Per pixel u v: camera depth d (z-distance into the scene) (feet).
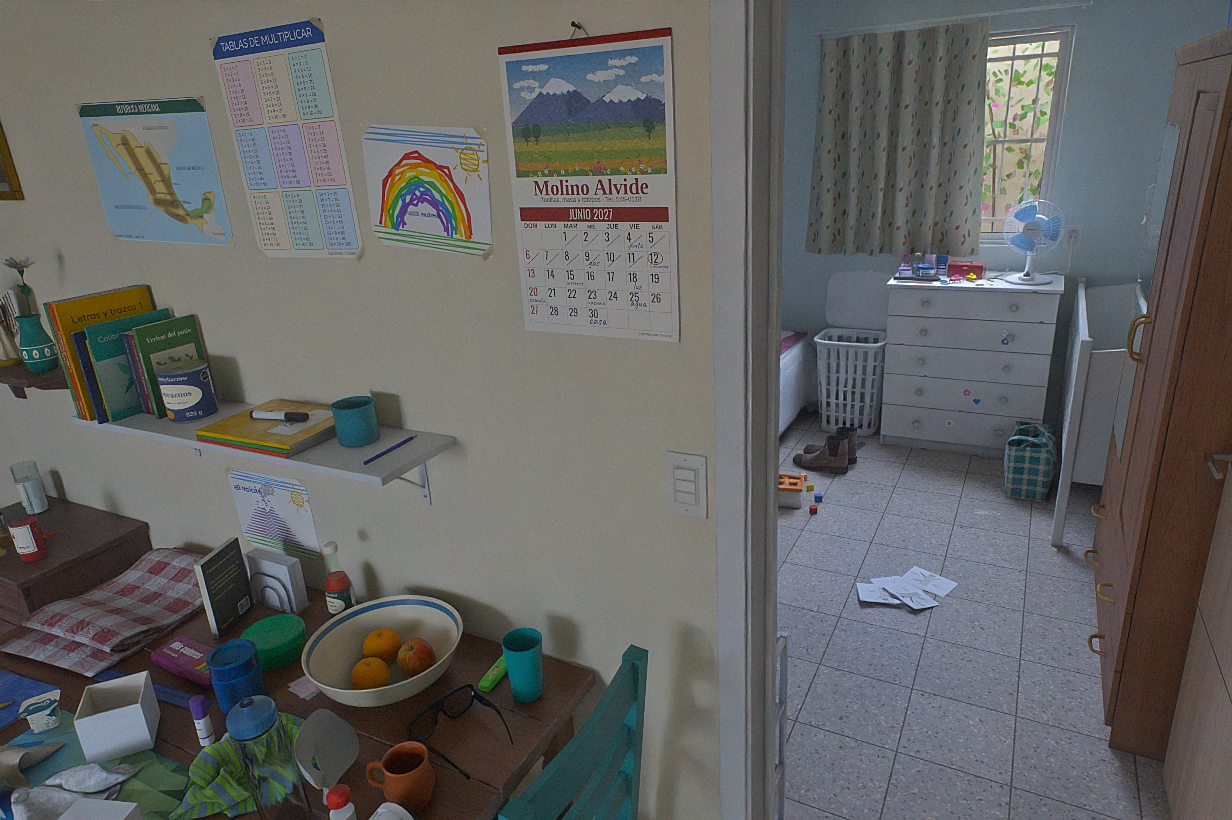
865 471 13.651
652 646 5.035
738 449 4.242
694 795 5.289
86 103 5.869
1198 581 6.821
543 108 4.147
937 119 13.385
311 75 4.811
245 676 5.029
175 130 5.525
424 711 4.737
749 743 4.921
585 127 4.071
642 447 4.574
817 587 10.426
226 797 4.365
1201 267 6.102
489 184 4.476
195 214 5.716
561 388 4.707
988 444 13.731
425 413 5.303
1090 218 13.238
